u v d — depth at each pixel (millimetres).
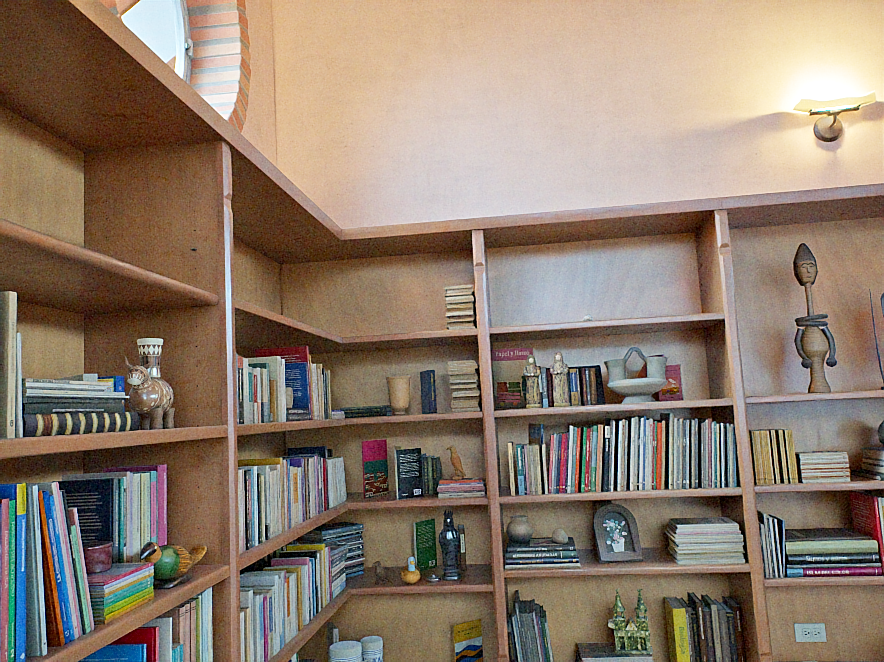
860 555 2720
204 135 1886
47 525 1175
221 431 1792
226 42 3140
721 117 3319
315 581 2566
